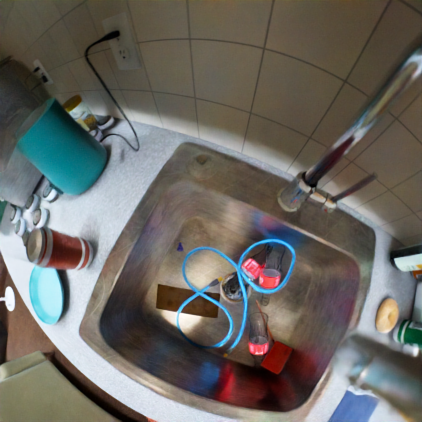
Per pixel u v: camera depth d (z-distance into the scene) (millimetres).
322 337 247
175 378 194
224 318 365
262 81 167
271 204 287
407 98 71
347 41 69
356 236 268
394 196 191
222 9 88
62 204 280
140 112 323
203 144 334
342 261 289
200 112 267
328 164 160
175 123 322
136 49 161
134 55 170
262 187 298
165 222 344
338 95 131
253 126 249
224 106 234
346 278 278
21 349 585
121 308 274
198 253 422
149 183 299
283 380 243
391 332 186
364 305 216
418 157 109
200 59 165
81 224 266
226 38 125
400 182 162
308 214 282
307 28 79
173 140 338
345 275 284
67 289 218
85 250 220
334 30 67
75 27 100
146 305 368
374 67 74
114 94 283
